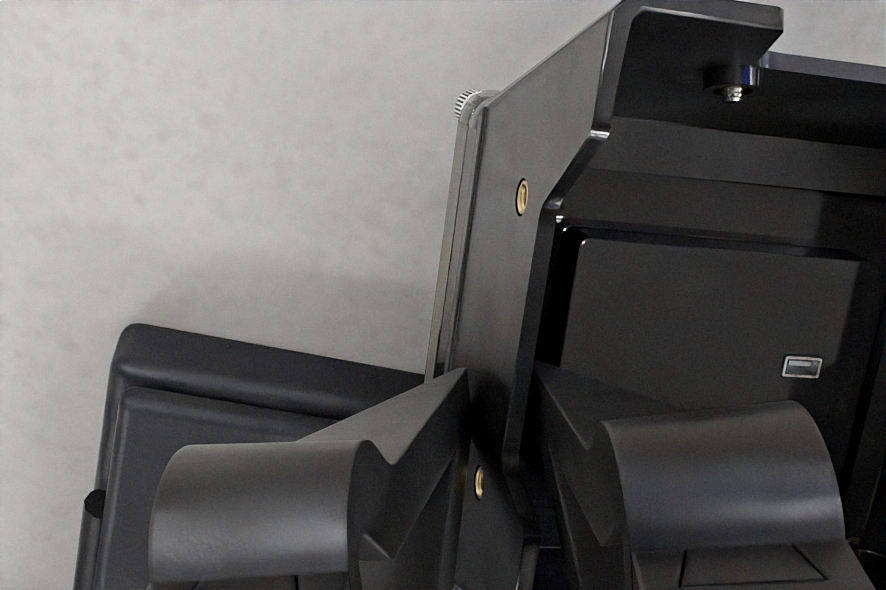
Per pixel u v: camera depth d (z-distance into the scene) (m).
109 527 0.232
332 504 0.099
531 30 0.204
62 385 0.245
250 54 0.203
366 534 0.105
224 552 0.099
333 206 0.223
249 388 0.228
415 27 0.202
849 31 0.208
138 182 0.217
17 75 0.202
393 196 0.222
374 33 0.202
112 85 0.205
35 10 0.196
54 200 0.218
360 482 0.104
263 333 0.240
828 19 0.206
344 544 0.098
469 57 0.206
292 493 0.100
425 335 0.243
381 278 0.234
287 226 0.225
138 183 0.217
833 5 0.204
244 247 0.227
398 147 0.216
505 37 0.204
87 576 0.244
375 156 0.217
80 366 0.242
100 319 0.235
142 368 0.223
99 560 0.239
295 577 0.098
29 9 0.195
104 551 0.236
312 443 0.106
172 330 0.235
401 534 0.120
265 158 0.215
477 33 0.203
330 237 0.227
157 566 0.099
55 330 0.236
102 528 0.234
